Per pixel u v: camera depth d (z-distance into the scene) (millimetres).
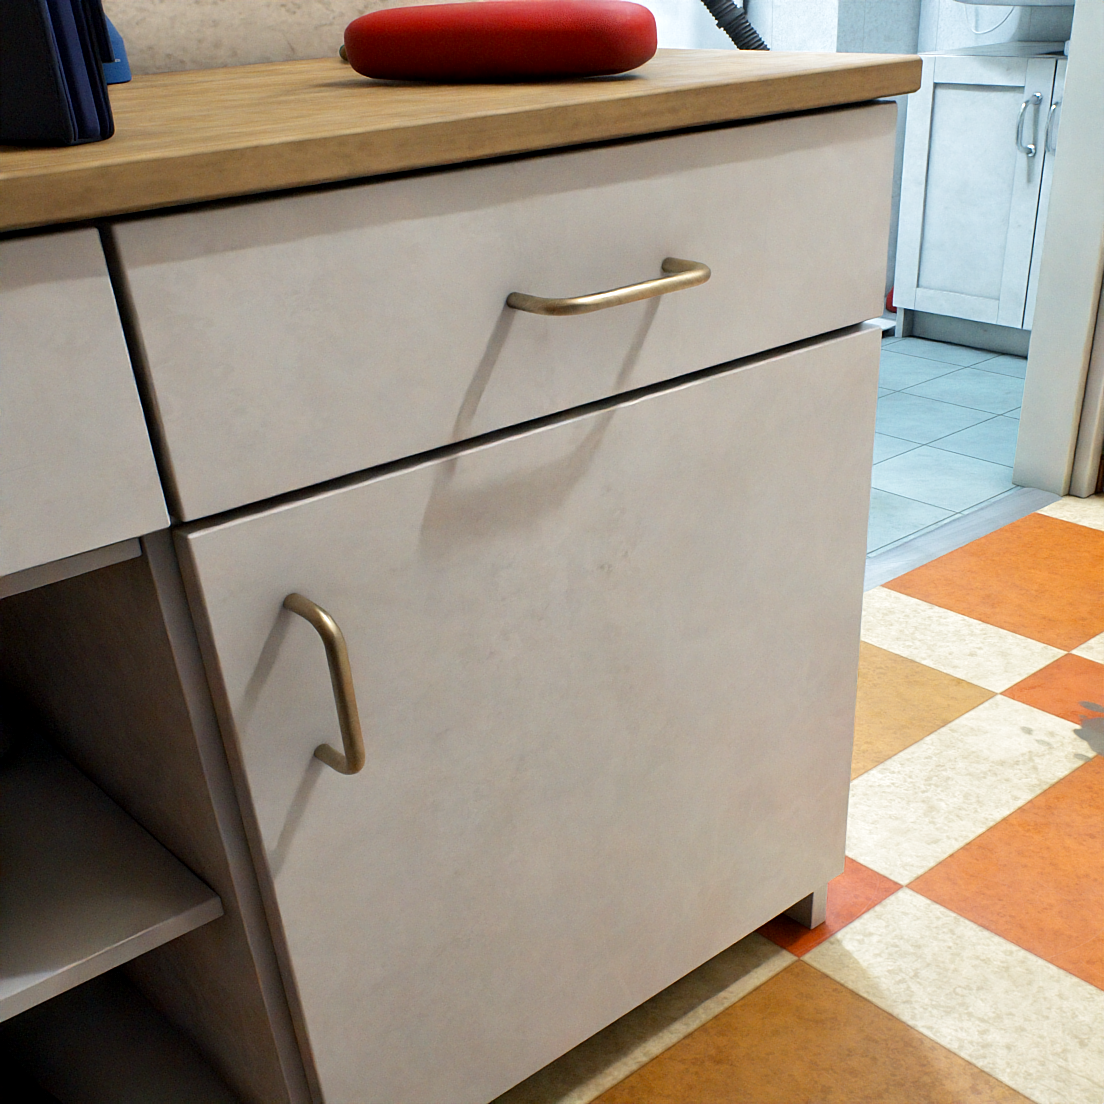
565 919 816
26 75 482
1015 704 1369
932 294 2517
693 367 702
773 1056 951
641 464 704
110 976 941
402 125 528
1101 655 1454
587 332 644
